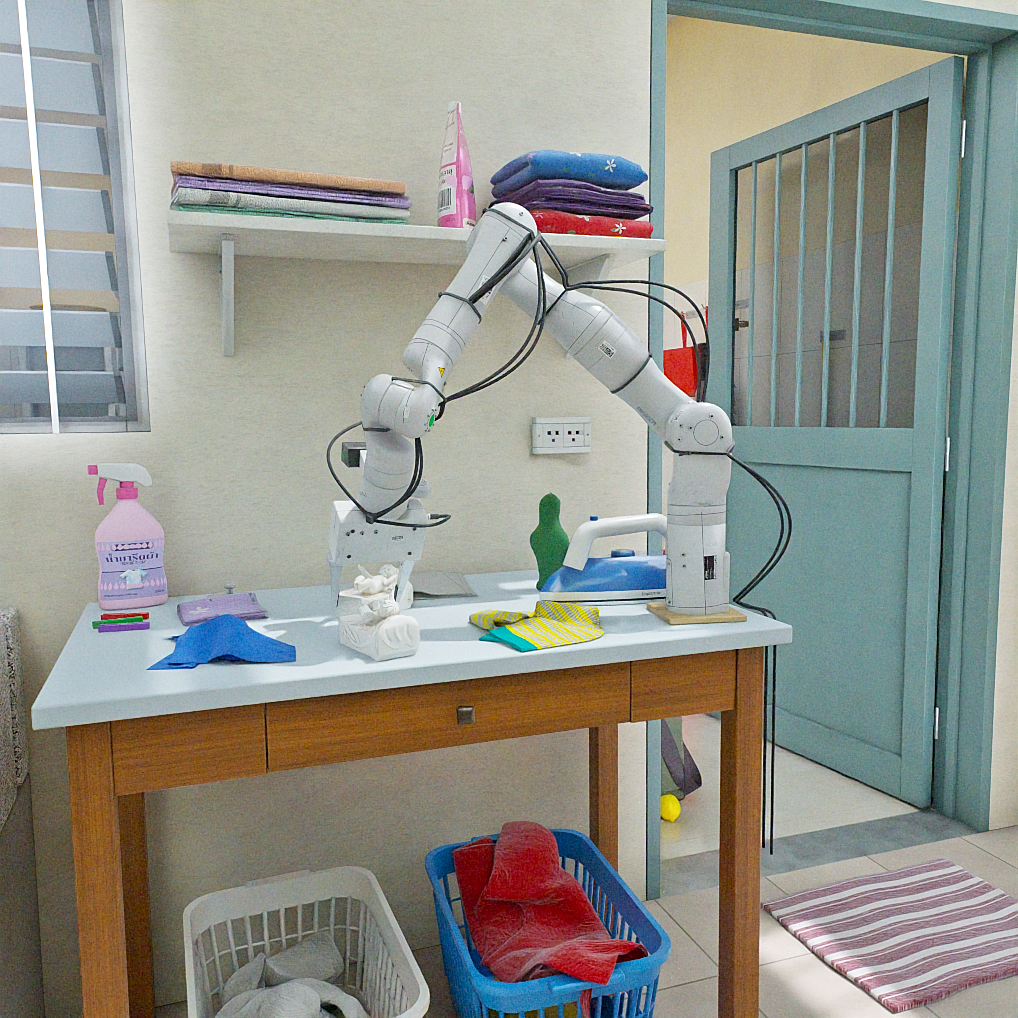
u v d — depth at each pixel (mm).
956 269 2415
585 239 1623
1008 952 1896
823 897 2105
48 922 1689
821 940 1937
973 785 2449
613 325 1379
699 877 2210
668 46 3851
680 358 3716
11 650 1545
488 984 1384
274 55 1662
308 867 1842
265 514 1740
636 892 2108
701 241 3678
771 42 3197
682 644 1331
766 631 1378
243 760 1169
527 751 1978
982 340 2347
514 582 1769
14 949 1458
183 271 1648
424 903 1934
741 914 1453
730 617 1415
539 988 1386
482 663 1229
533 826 1835
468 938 1826
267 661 1215
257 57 1653
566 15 1836
